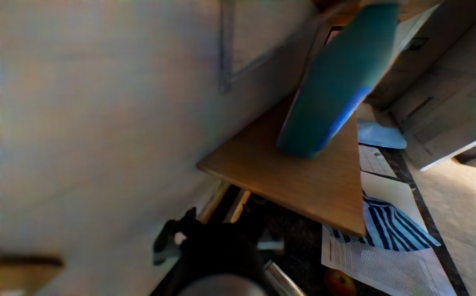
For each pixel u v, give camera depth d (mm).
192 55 133
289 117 214
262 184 201
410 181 671
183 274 101
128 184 142
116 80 95
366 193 606
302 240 453
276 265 367
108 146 110
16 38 60
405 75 3261
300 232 472
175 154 179
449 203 1468
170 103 138
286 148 248
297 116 202
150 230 214
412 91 3150
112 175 124
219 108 212
